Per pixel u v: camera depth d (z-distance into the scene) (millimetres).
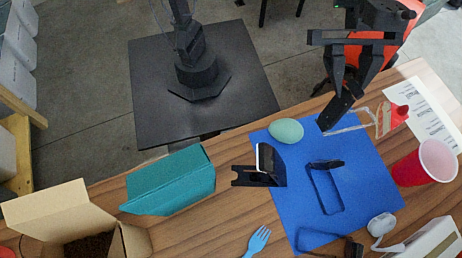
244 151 546
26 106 1357
